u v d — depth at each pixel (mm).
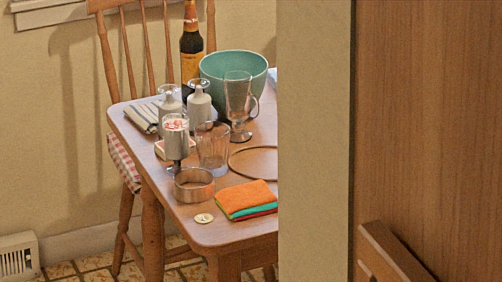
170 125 3365
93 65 4366
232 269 3228
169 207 3265
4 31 4209
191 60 3656
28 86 4304
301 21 945
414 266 824
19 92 4299
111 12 4312
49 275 4492
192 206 3259
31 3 4180
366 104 874
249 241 3139
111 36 4356
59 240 4525
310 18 930
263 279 4450
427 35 783
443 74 772
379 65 847
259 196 3250
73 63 4337
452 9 751
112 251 4611
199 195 3265
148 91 4475
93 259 4570
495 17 710
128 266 4530
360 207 909
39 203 4461
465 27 741
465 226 776
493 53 718
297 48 960
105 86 4408
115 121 3647
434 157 798
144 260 3836
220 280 3226
